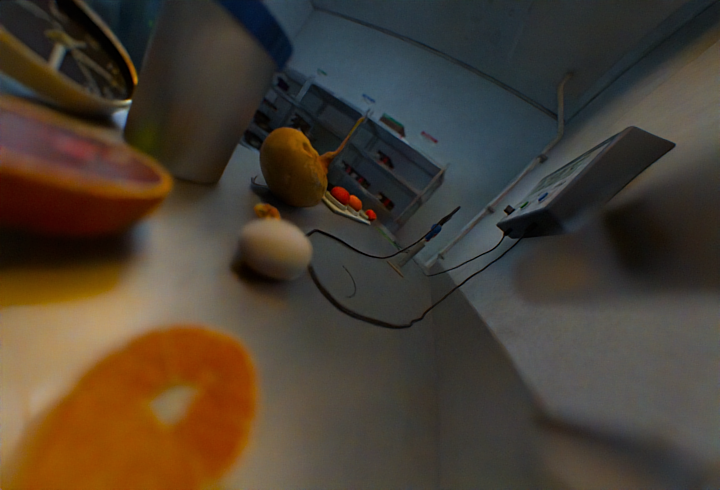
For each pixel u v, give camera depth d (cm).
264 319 11.2
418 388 16.0
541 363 17.6
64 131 6.3
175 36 10.1
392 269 45.8
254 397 7.3
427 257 271.8
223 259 12.4
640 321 12.5
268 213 19.6
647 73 70.6
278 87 303.0
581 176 29.0
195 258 10.9
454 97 246.1
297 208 31.7
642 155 25.0
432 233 46.9
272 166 22.9
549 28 89.1
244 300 11.2
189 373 6.5
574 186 29.6
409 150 241.2
